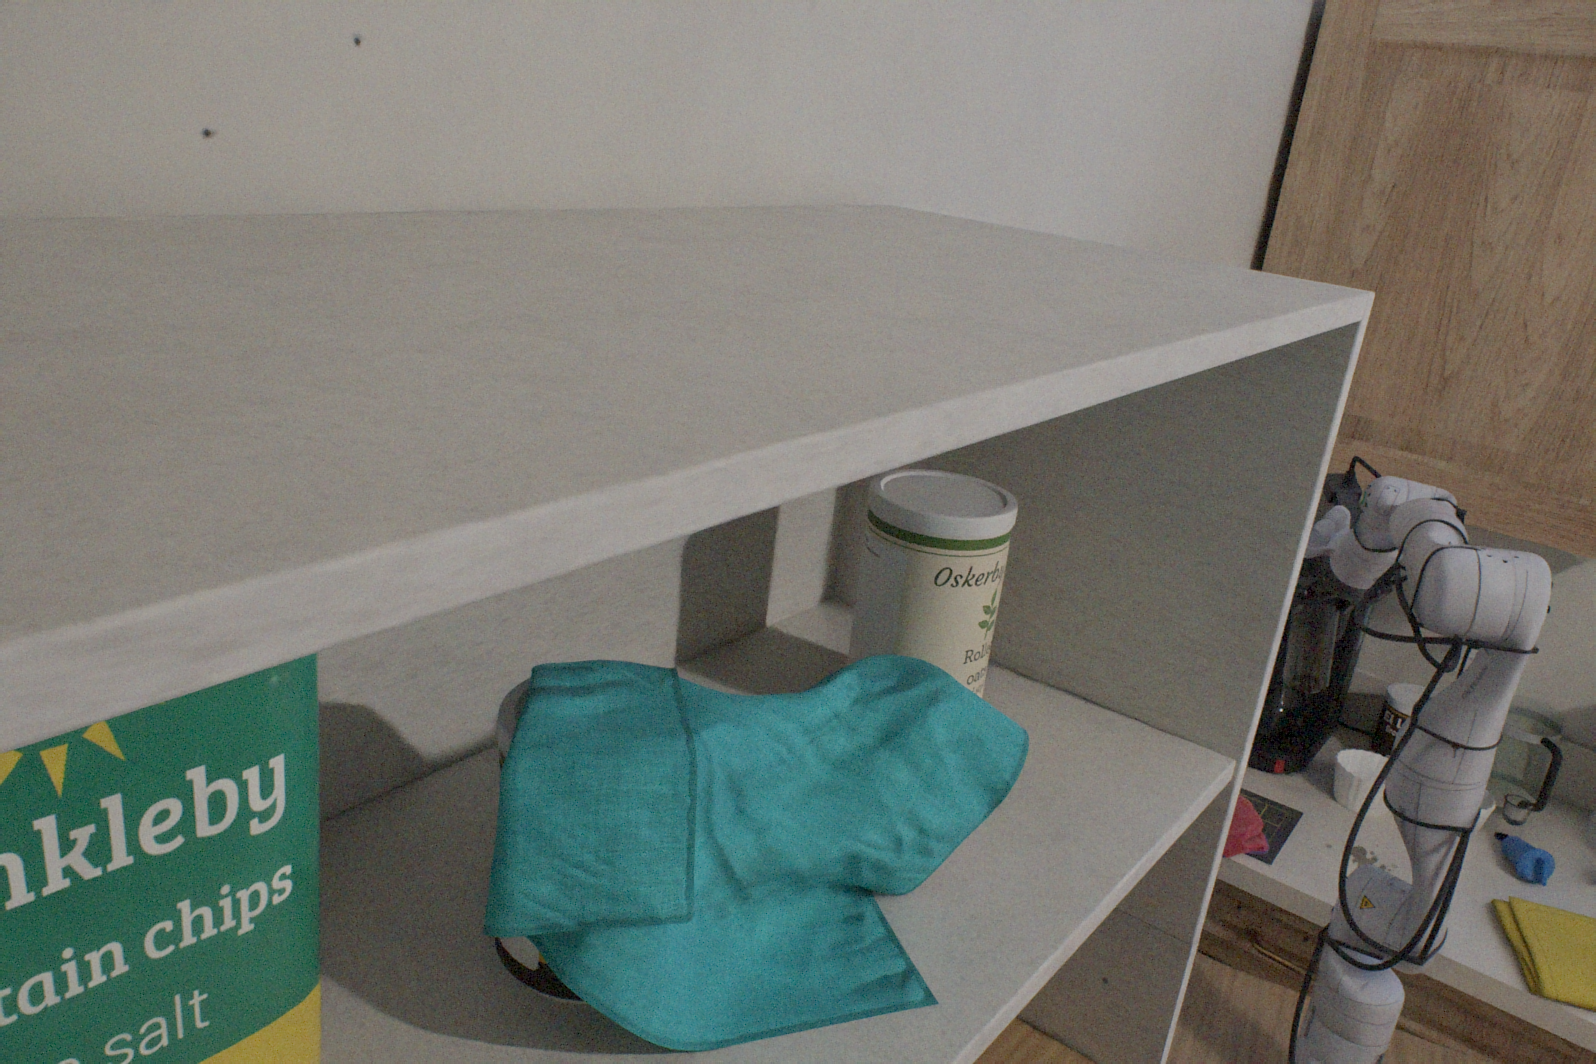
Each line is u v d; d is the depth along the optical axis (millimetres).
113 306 377
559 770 546
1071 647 970
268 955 478
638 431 312
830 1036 598
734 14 815
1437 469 1729
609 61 742
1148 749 905
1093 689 967
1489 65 1591
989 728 703
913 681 706
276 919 476
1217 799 923
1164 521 900
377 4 613
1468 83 1605
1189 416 871
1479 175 1620
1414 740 1248
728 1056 579
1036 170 1214
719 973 616
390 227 589
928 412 371
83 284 401
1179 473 885
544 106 714
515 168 711
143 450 259
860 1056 588
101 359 320
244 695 434
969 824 696
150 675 195
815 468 331
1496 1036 1610
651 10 757
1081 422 923
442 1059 558
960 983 644
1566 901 1736
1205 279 755
